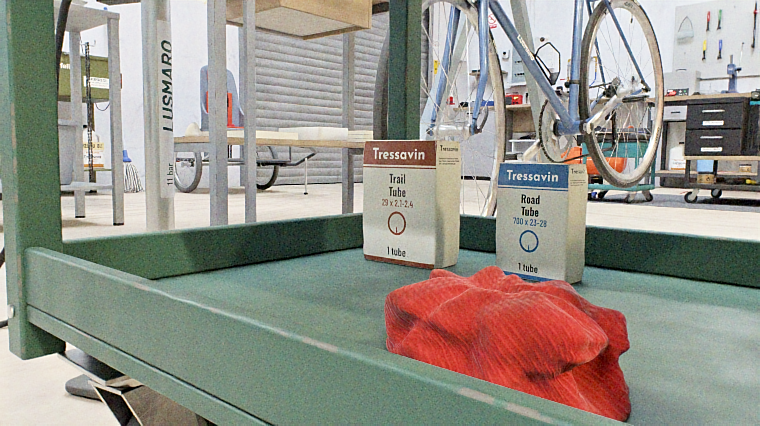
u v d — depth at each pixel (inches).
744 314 15.82
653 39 85.88
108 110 167.12
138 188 161.88
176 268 19.78
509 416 6.14
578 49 69.94
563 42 269.30
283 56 210.18
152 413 16.64
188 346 10.37
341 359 7.78
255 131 68.22
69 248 17.14
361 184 226.58
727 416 9.49
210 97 66.81
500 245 20.66
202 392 10.23
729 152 138.55
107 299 12.46
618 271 21.69
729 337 13.74
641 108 246.59
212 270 20.94
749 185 139.17
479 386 6.58
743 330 14.33
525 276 19.99
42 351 16.27
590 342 8.90
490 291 9.93
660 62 87.97
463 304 9.79
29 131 15.65
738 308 16.46
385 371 7.27
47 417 23.92
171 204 29.48
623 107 253.31
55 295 14.42
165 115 28.84
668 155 242.50
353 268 21.64
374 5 96.54
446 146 21.49
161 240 19.30
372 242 23.22
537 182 19.47
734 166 227.02
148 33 28.27
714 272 19.85
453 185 21.99
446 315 9.69
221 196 67.63
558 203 18.96
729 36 224.75
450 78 67.29
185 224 90.35
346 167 102.77
